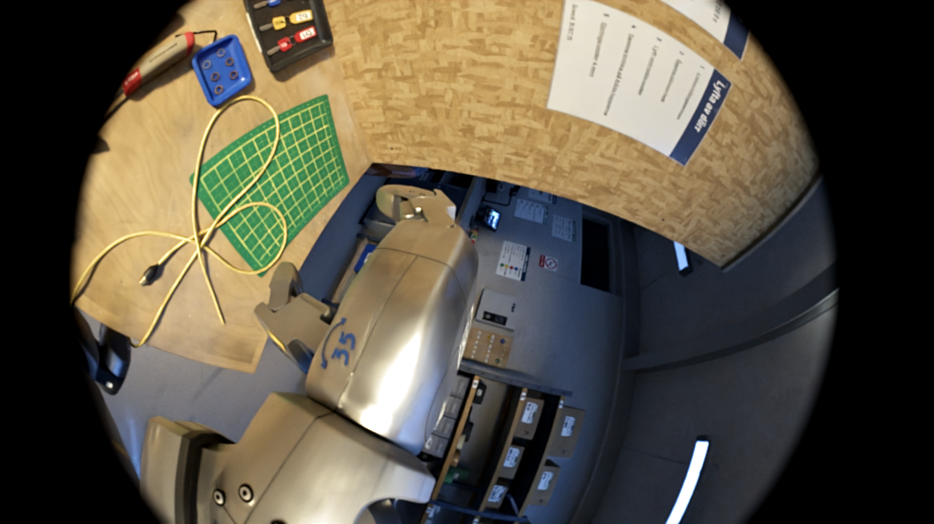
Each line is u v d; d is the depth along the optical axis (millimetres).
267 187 271
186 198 139
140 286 85
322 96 292
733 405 474
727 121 116
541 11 147
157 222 102
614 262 2343
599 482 1259
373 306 59
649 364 1334
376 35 227
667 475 696
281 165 282
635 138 263
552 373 1795
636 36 115
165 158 85
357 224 1874
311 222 403
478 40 219
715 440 480
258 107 190
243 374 931
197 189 151
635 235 2364
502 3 152
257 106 187
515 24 180
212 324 215
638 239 2278
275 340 78
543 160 393
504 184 2781
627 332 1884
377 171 980
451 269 69
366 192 1850
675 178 277
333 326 59
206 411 604
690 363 1024
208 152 147
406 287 62
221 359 232
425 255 71
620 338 1867
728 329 634
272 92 197
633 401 1562
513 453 1236
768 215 147
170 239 128
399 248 73
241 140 190
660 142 240
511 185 2771
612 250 2416
